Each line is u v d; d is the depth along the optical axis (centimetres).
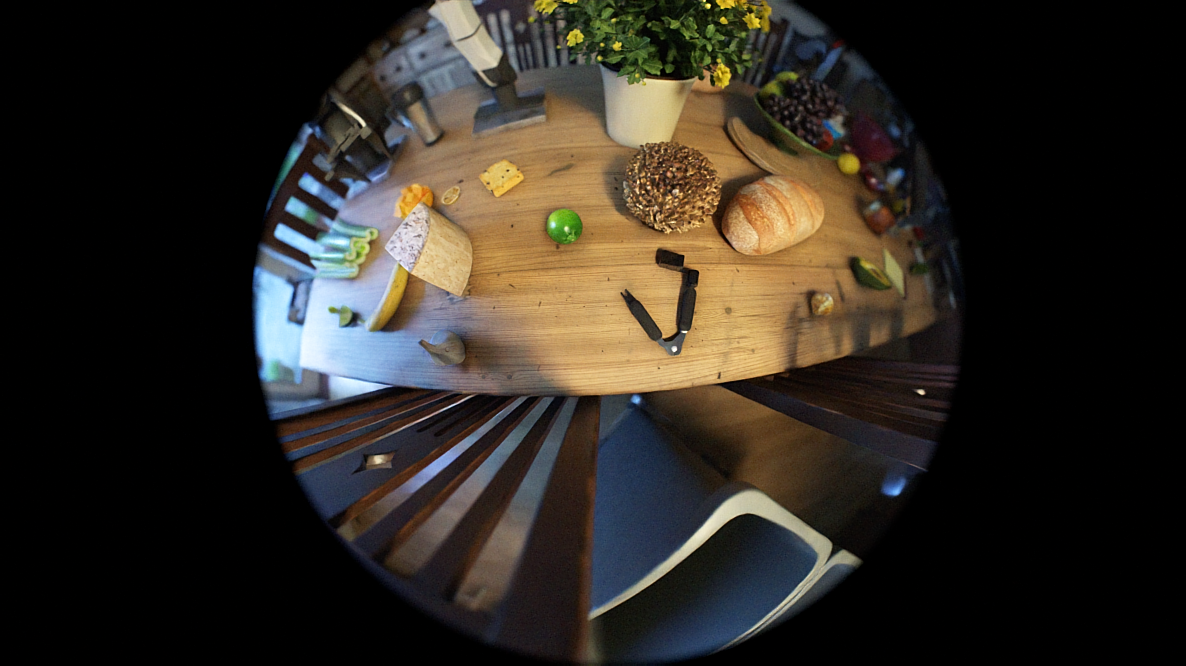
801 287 33.8
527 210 36.2
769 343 31.0
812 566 11.7
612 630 19.5
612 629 19.8
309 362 26.8
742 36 14.0
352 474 8.6
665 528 19.6
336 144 14.3
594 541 25.9
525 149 40.8
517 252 34.0
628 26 16.8
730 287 33.3
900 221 35.6
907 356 104.4
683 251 34.7
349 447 12.4
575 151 40.5
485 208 36.4
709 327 31.5
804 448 91.1
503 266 33.4
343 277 31.1
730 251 35.0
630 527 23.9
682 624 15.6
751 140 40.9
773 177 30.3
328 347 28.3
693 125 44.7
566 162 39.5
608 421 96.6
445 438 19.2
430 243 24.3
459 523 8.7
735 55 19.2
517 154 40.4
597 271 33.4
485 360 29.6
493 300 31.9
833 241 37.2
